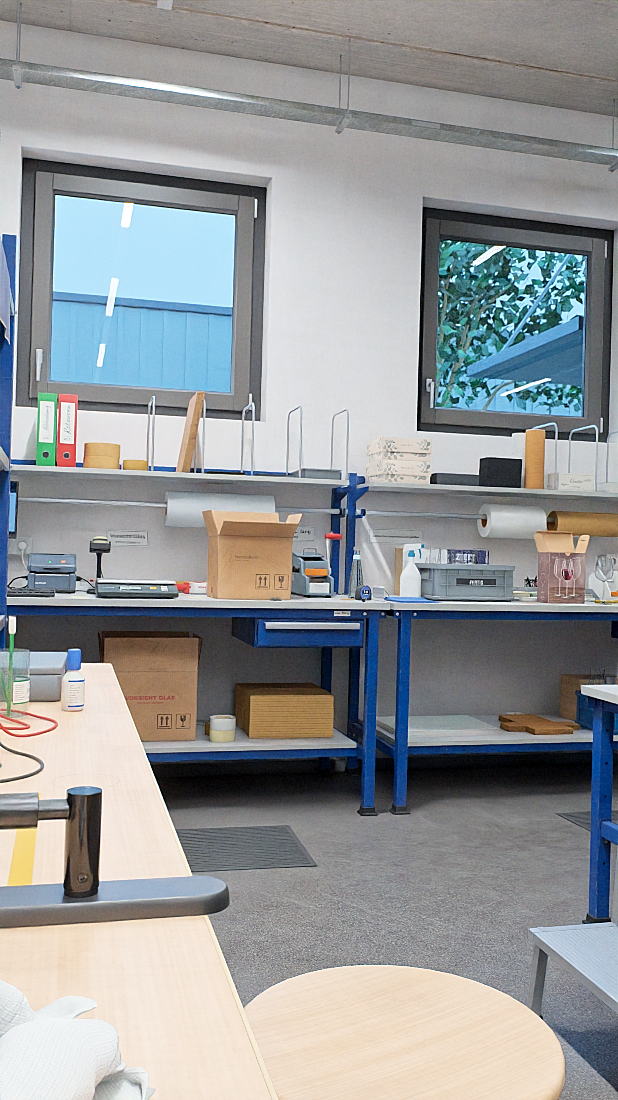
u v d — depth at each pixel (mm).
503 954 2653
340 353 4845
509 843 3690
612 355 5362
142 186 4715
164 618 4627
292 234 4783
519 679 5093
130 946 527
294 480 4427
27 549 4421
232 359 4846
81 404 4661
